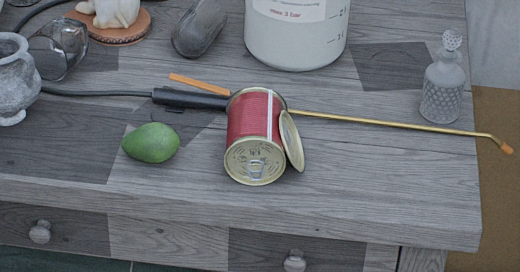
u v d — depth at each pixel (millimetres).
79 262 1998
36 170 1431
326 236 1404
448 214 1388
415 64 1671
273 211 1387
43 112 1537
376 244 1437
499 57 1994
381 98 1594
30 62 1432
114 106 1555
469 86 1628
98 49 1674
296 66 1627
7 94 1443
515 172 2172
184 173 1437
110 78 1612
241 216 1400
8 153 1458
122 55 1664
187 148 1481
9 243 1534
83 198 1417
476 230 1365
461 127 1543
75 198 1419
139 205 1412
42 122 1517
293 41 1597
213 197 1400
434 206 1400
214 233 1463
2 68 1432
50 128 1507
